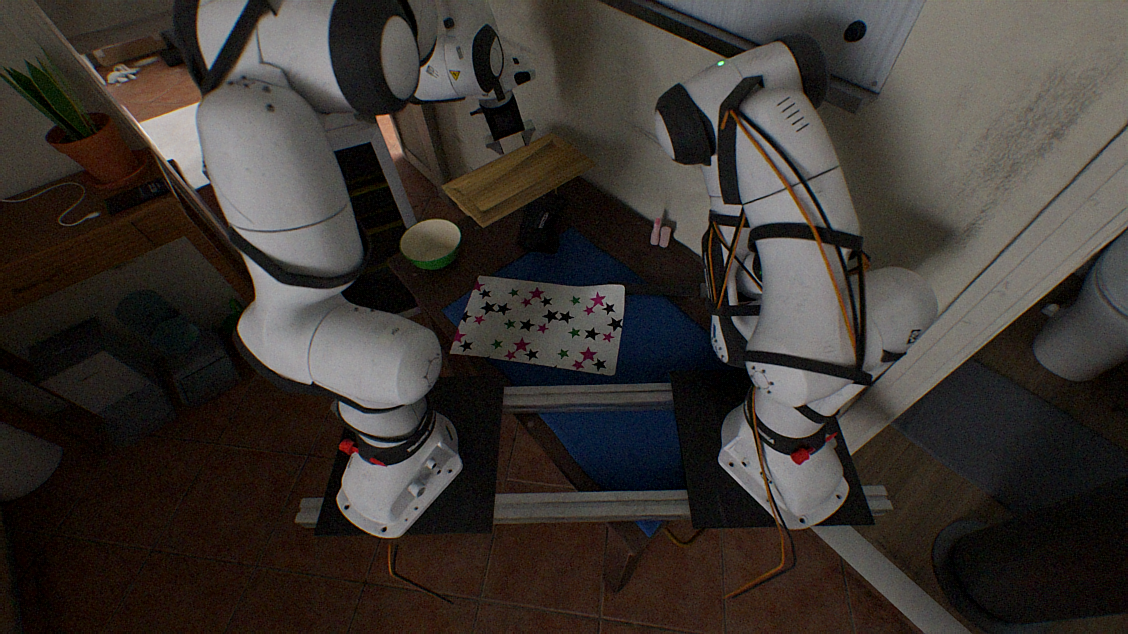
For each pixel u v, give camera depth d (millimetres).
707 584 1436
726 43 776
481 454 857
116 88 3296
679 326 1067
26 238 1263
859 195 803
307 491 1630
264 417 1797
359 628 1391
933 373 860
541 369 1010
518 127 996
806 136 510
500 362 1024
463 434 880
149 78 3368
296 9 402
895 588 1413
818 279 526
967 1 572
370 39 405
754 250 613
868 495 806
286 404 1827
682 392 920
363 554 1508
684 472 832
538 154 1224
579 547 1505
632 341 1047
